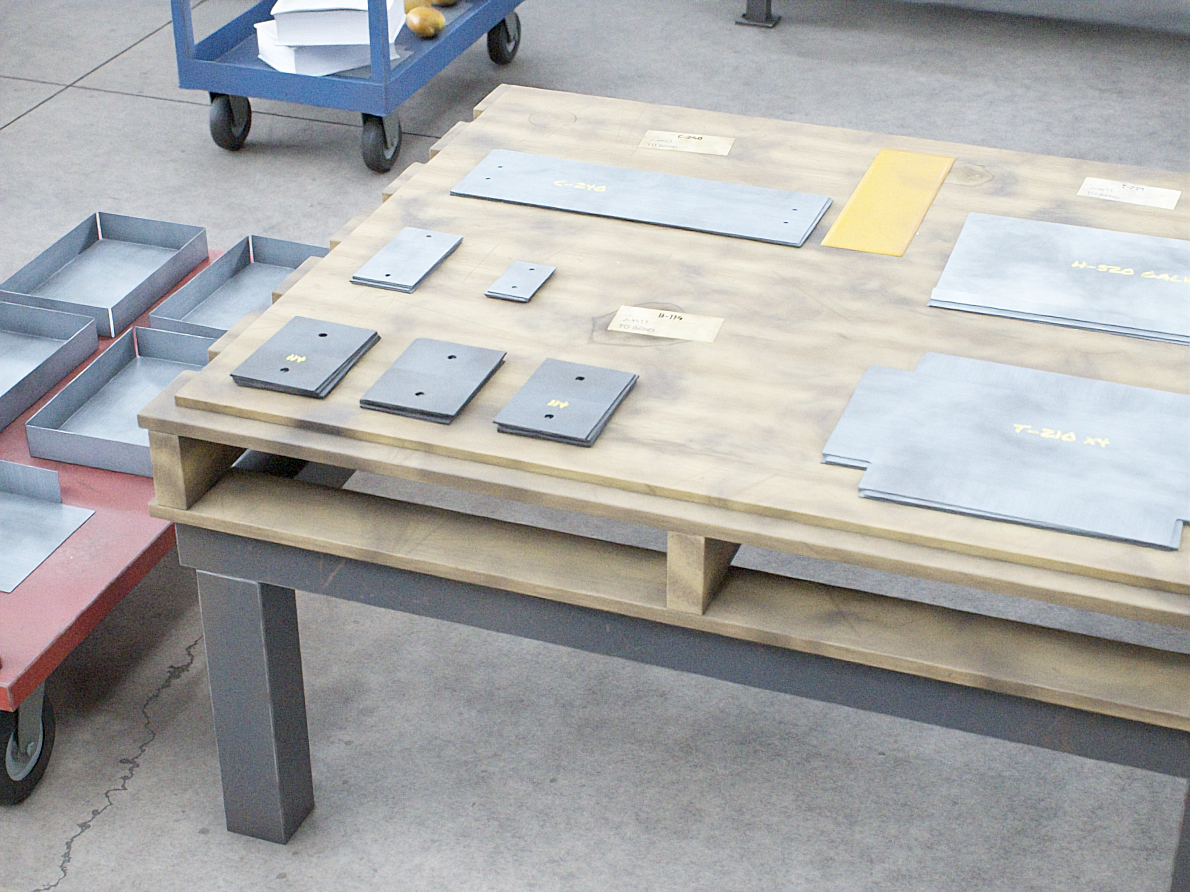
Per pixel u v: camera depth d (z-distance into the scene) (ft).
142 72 15.598
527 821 8.423
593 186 8.862
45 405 9.521
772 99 15.108
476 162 9.133
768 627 6.870
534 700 9.098
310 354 7.544
